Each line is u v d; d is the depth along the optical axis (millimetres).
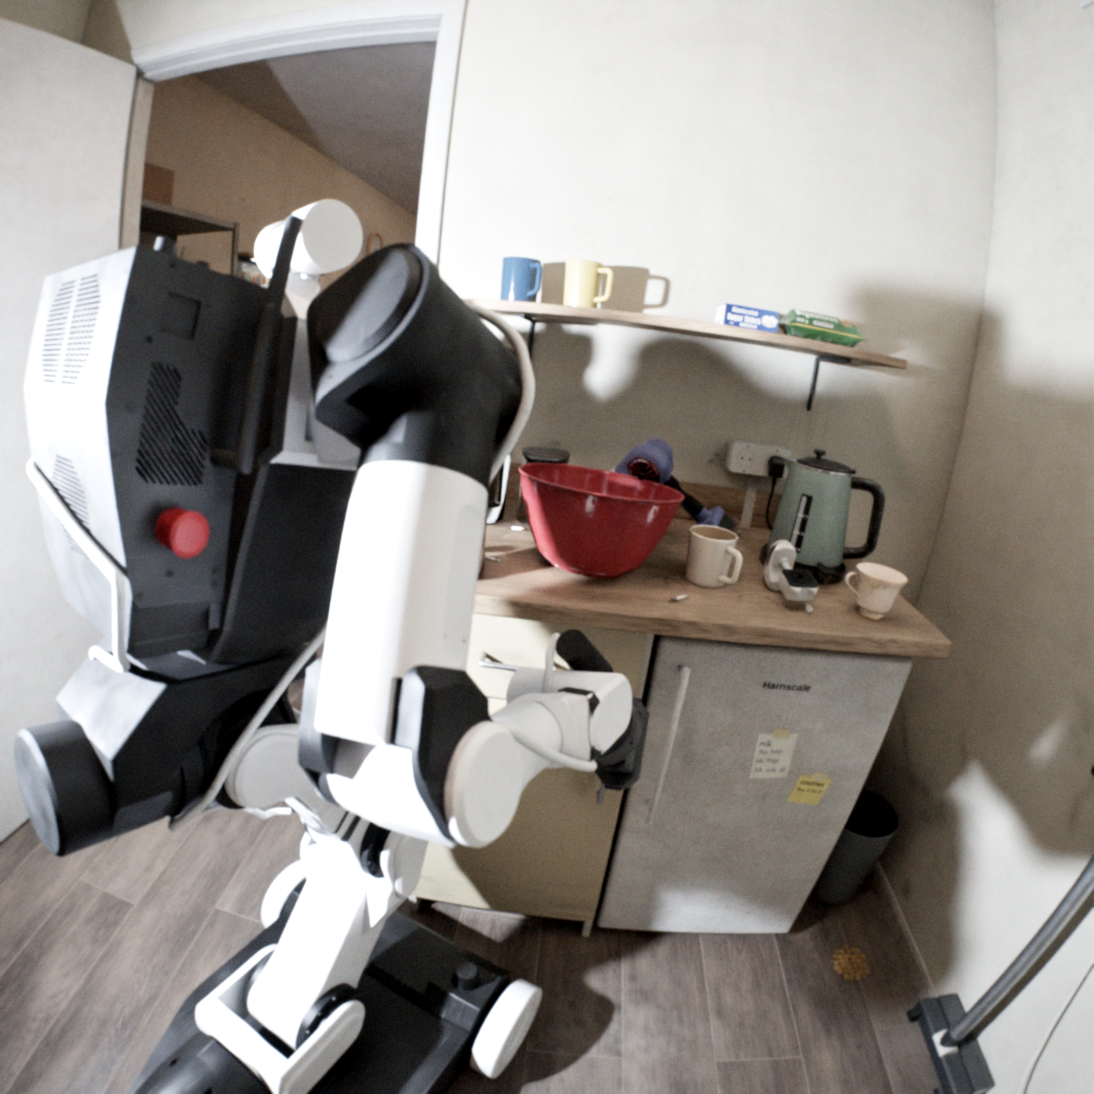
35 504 1164
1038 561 945
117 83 1042
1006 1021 695
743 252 1180
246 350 379
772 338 1035
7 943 803
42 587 1211
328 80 2220
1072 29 644
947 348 1194
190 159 2160
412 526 330
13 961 771
